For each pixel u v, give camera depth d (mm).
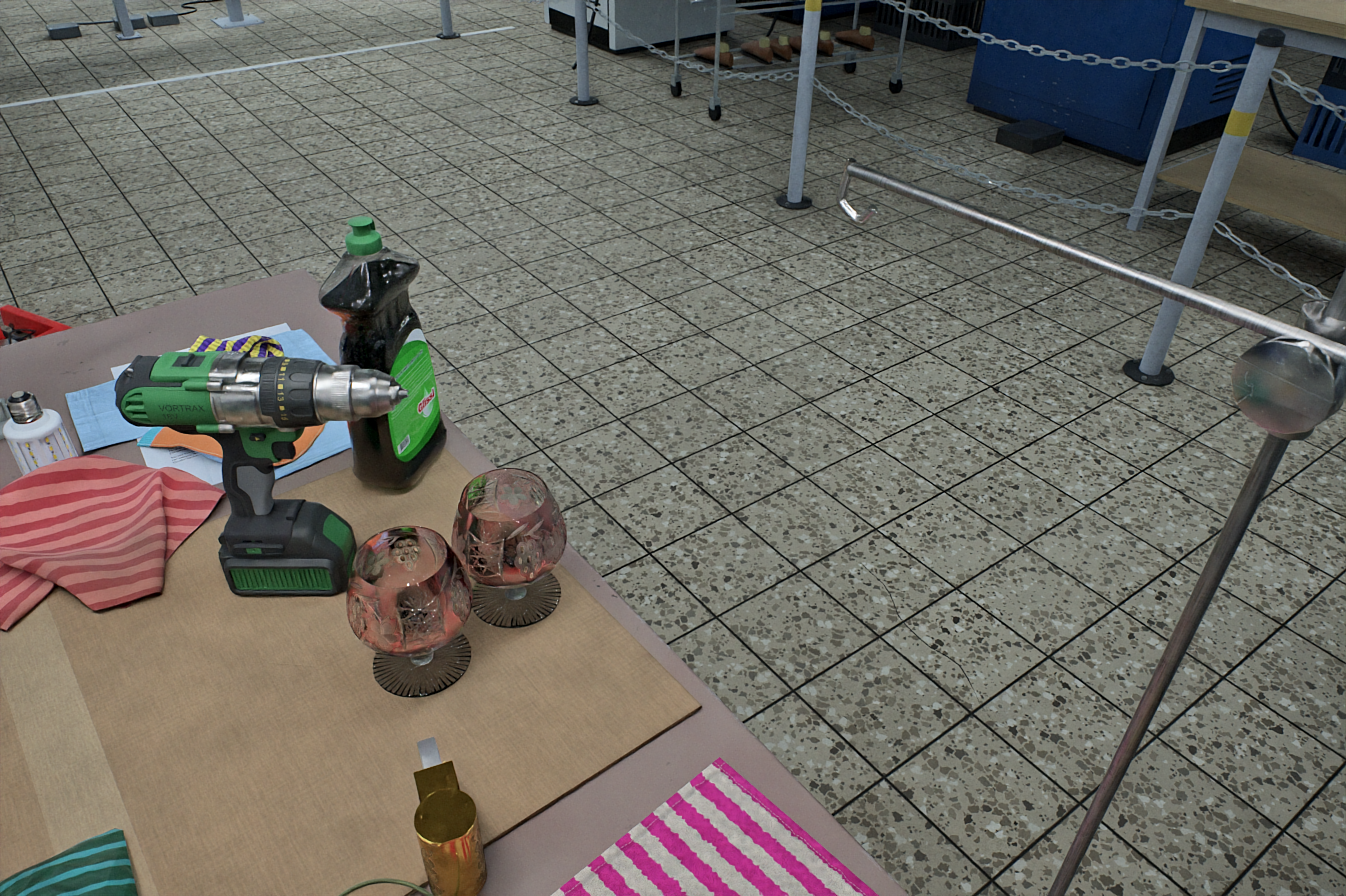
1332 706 1956
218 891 647
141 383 741
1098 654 2057
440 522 948
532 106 4922
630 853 677
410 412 961
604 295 3310
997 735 1887
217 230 3678
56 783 710
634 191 4050
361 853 670
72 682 784
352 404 758
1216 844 1708
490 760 732
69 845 671
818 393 2846
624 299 3290
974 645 2072
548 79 5299
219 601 859
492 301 3263
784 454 2605
